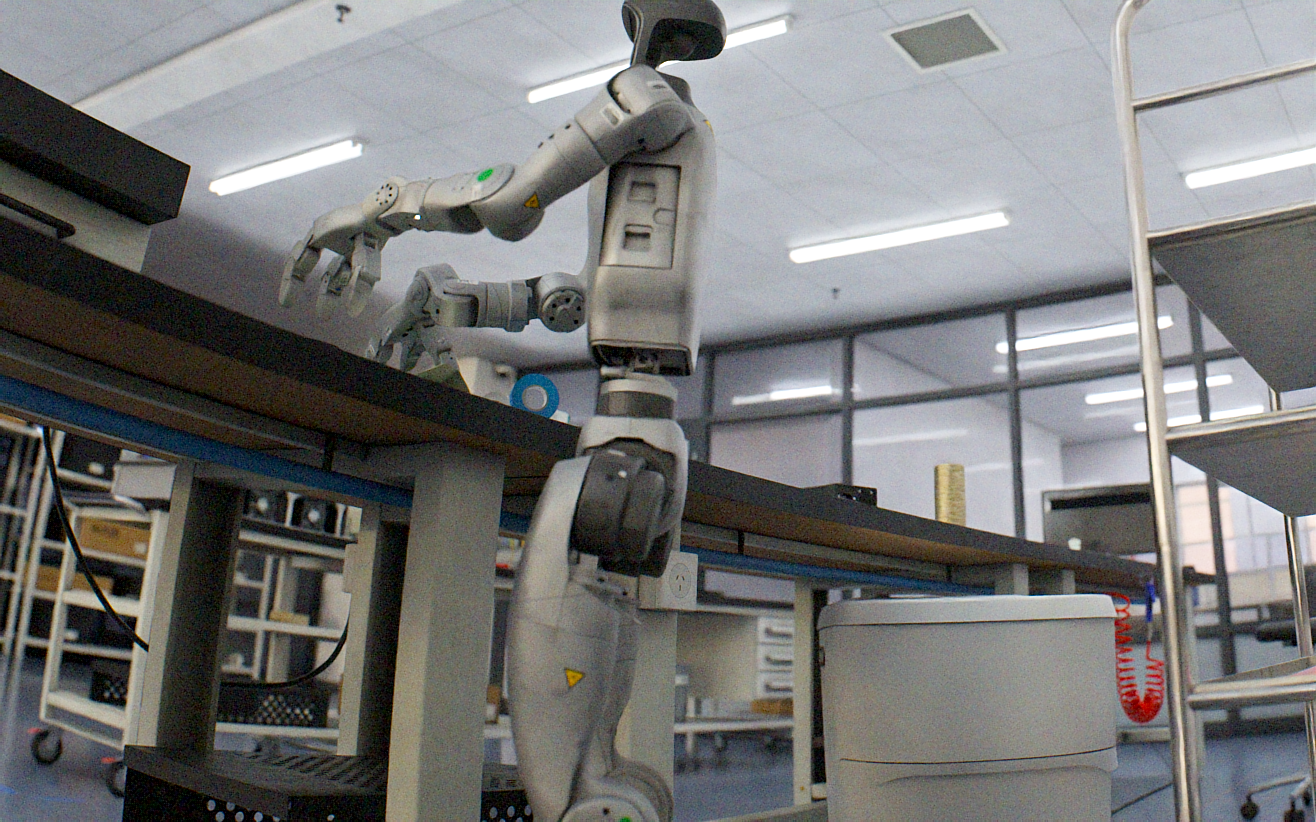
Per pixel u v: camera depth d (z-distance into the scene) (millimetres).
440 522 1150
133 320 804
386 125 4618
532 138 4773
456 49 4092
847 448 6910
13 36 3811
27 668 4655
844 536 2025
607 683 901
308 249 1181
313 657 7658
